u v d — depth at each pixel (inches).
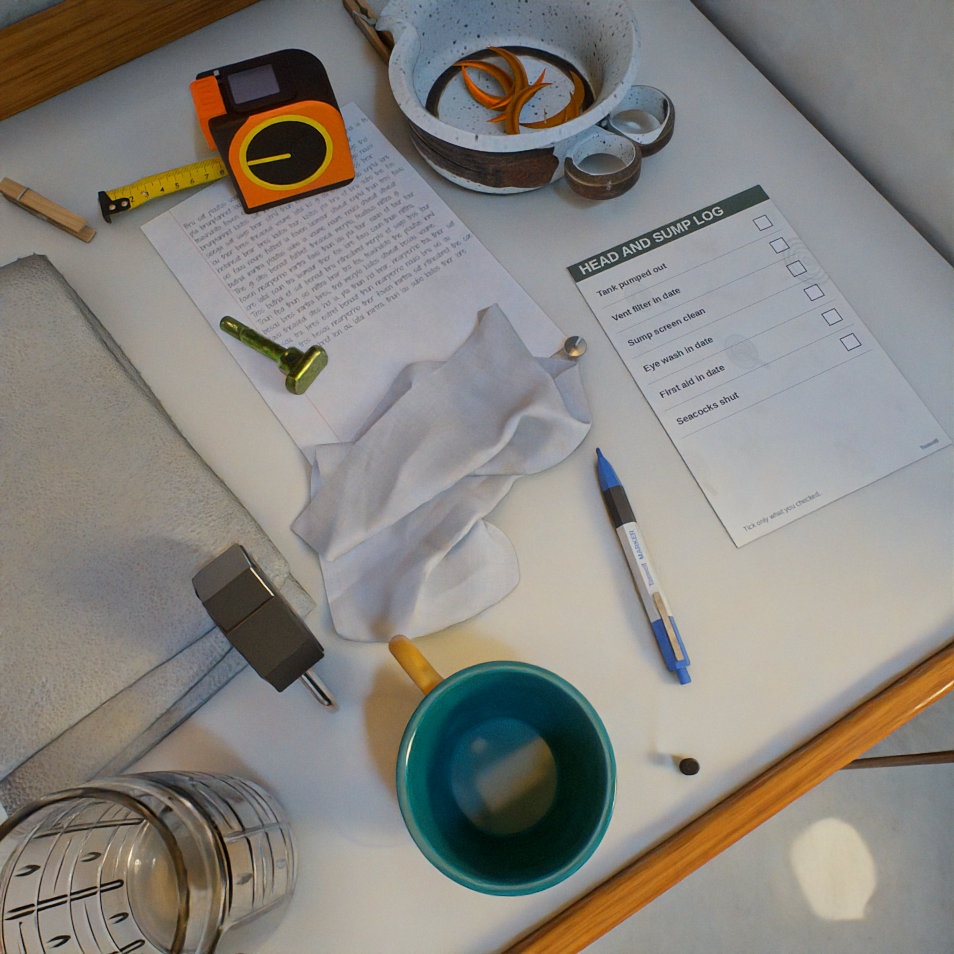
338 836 15.55
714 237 19.80
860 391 18.24
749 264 19.49
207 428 18.63
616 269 19.60
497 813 15.43
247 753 16.14
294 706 16.42
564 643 16.63
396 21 18.89
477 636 16.75
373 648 16.75
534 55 21.39
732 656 16.41
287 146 18.94
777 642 16.46
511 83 20.48
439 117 20.81
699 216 20.02
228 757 16.13
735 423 18.10
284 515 17.83
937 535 17.09
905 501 17.37
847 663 16.27
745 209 20.04
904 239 19.61
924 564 16.89
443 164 19.75
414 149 21.16
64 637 16.19
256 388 18.90
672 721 16.02
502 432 17.13
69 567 16.71
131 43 22.16
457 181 20.05
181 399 18.92
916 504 17.34
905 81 18.19
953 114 17.56
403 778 12.50
